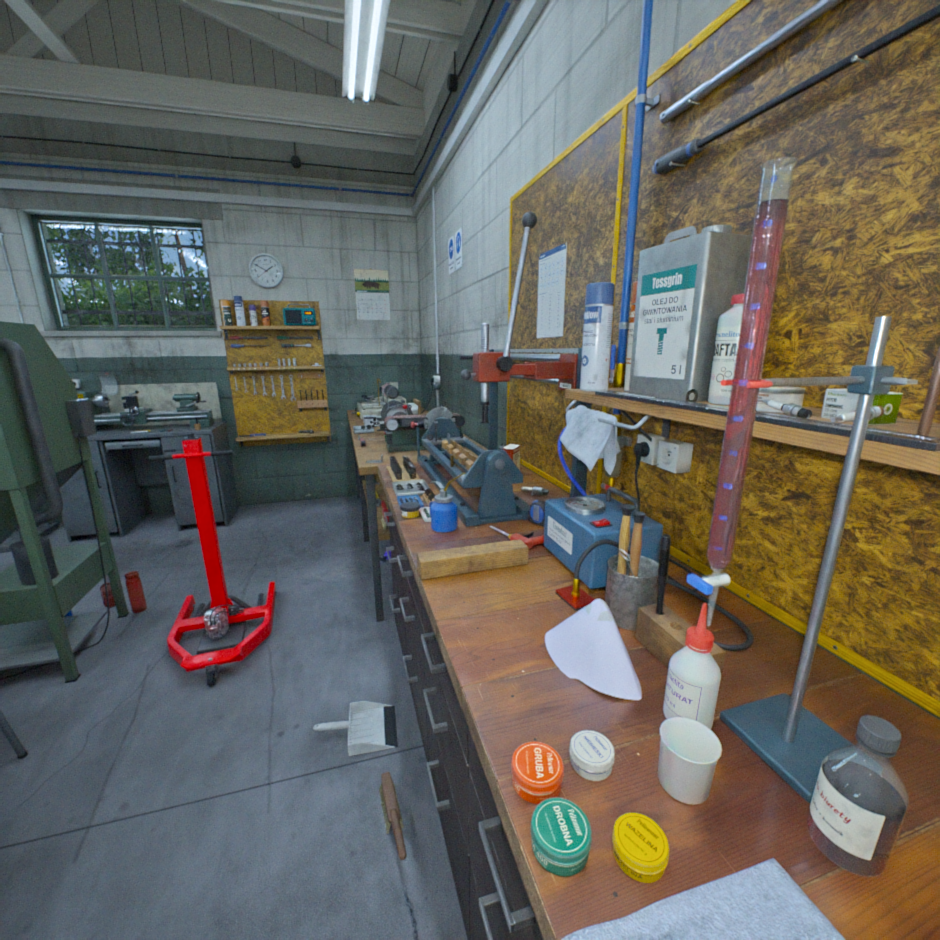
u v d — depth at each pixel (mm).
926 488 602
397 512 1410
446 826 1145
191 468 2002
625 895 413
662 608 749
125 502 3502
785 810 488
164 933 1072
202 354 3716
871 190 634
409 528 1282
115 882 1178
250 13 2968
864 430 450
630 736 586
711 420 676
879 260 632
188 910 1118
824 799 437
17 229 3182
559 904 407
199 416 3485
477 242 2391
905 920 390
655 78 1015
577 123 1378
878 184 625
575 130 1392
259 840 1284
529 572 1023
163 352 3633
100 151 3202
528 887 443
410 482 1701
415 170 3730
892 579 650
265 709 1761
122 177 3278
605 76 1226
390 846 1268
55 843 1272
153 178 3331
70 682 1906
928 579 608
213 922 1095
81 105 3118
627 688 648
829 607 741
